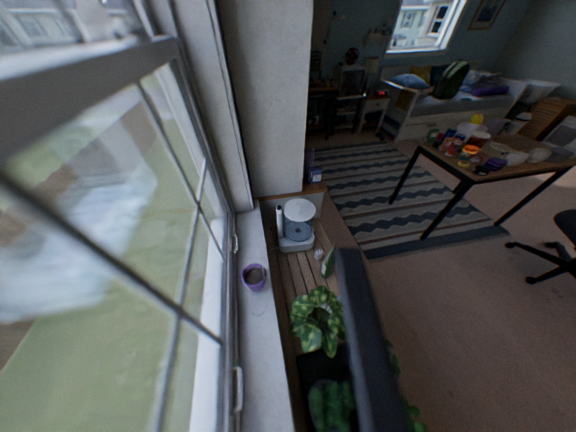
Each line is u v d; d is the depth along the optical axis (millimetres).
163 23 444
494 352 1196
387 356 264
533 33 3154
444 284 1503
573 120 2729
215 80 551
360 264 360
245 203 907
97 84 185
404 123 3015
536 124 3010
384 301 1418
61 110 145
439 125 3194
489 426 982
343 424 442
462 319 1327
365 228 1915
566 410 1021
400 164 2761
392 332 1277
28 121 122
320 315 703
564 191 2281
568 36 2840
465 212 2053
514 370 1135
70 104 153
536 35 3127
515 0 3049
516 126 1632
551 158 1341
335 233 1882
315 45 2899
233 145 696
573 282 1504
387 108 3314
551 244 1700
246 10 551
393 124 3340
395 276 1556
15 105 117
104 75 197
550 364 1154
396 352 1200
